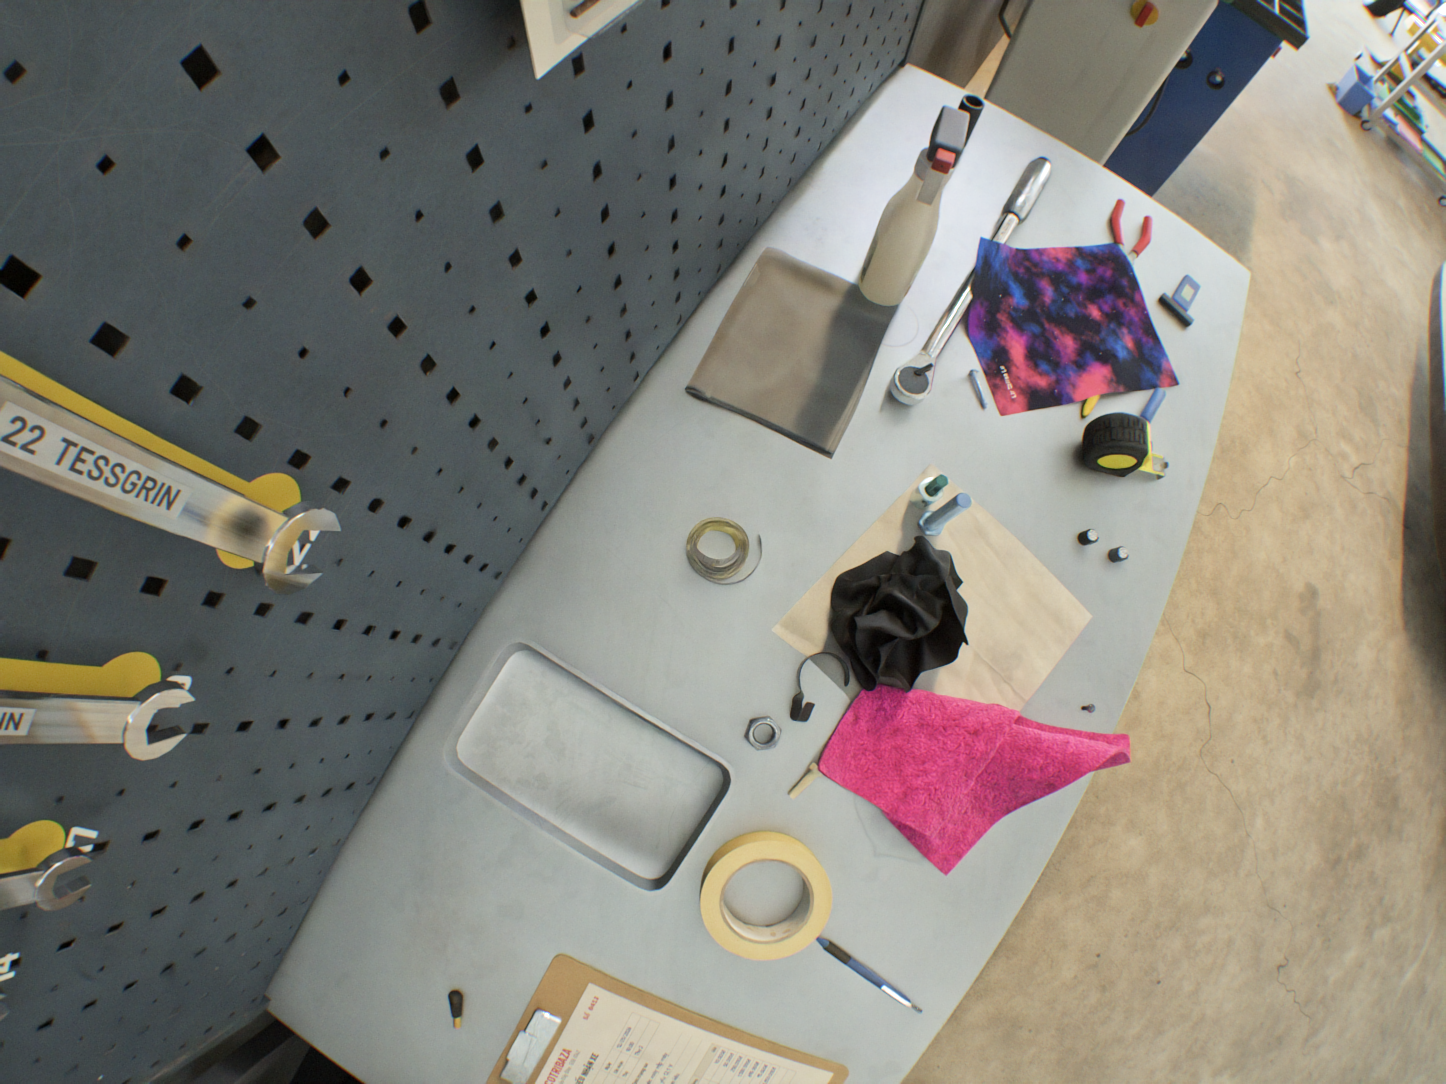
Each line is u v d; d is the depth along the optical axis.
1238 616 1.539
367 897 0.549
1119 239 0.702
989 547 0.629
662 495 0.633
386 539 0.368
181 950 0.325
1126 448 0.577
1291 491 1.621
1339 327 1.770
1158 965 1.346
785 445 0.646
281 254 0.189
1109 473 0.643
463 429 0.384
